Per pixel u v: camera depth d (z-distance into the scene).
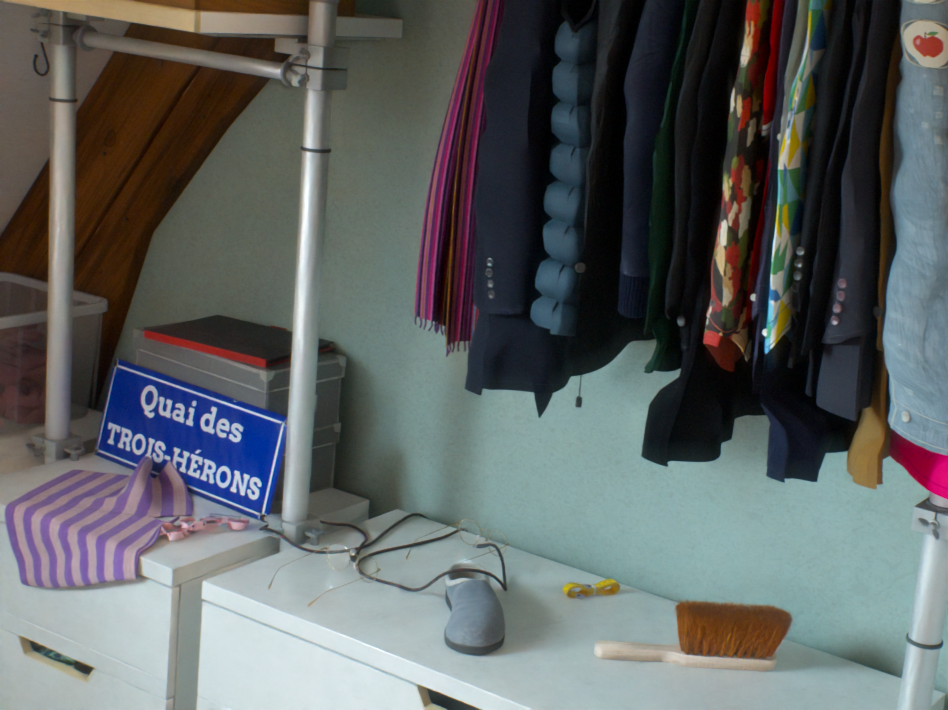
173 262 3.347
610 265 2.229
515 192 2.241
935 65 1.872
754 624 2.462
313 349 2.759
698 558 2.754
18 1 2.659
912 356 1.960
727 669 2.489
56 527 2.804
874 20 1.905
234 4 2.544
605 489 2.838
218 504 2.982
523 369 2.387
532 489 2.927
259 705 2.604
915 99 1.899
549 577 2.783
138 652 2.746
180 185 3.274
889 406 2.136
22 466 3.152
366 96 3.000
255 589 2.618
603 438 2.824
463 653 2.454
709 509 2.727
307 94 2.654
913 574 2.540
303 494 2.821
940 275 1.927
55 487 2.979
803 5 1.979
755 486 2.671
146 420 3.103
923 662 2.204
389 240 3.023
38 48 3.130
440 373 3.004
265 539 2.849
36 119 3.308
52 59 2.974
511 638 2.523
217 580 2.640
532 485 2.926
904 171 1.932
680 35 2.048
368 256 3.057
